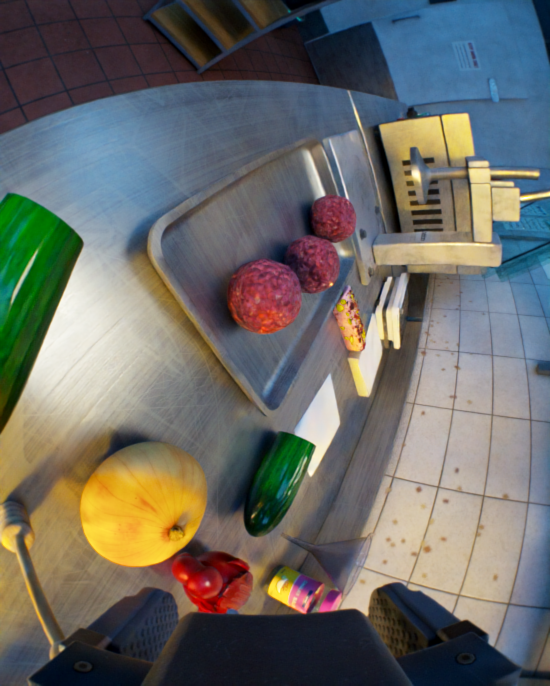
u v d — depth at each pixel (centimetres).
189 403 21.9
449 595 32.2
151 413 19.1
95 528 11.5
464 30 100.7
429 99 171.2
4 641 7.3
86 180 12.9
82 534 14.3
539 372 52.6
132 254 16.6
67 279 10.3
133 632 5.1
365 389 54.2
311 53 180.8
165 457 14.9
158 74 86.1
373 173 58.4
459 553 36.9
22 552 8.1
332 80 197.5
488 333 69.0
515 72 105.6
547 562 26.7
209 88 18.3
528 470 40.5
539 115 124.7
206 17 70.0
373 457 56.9
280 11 78.6
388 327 61.4
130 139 14.4
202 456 23.5
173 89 15.7
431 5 97.9
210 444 24.2
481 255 40.2
